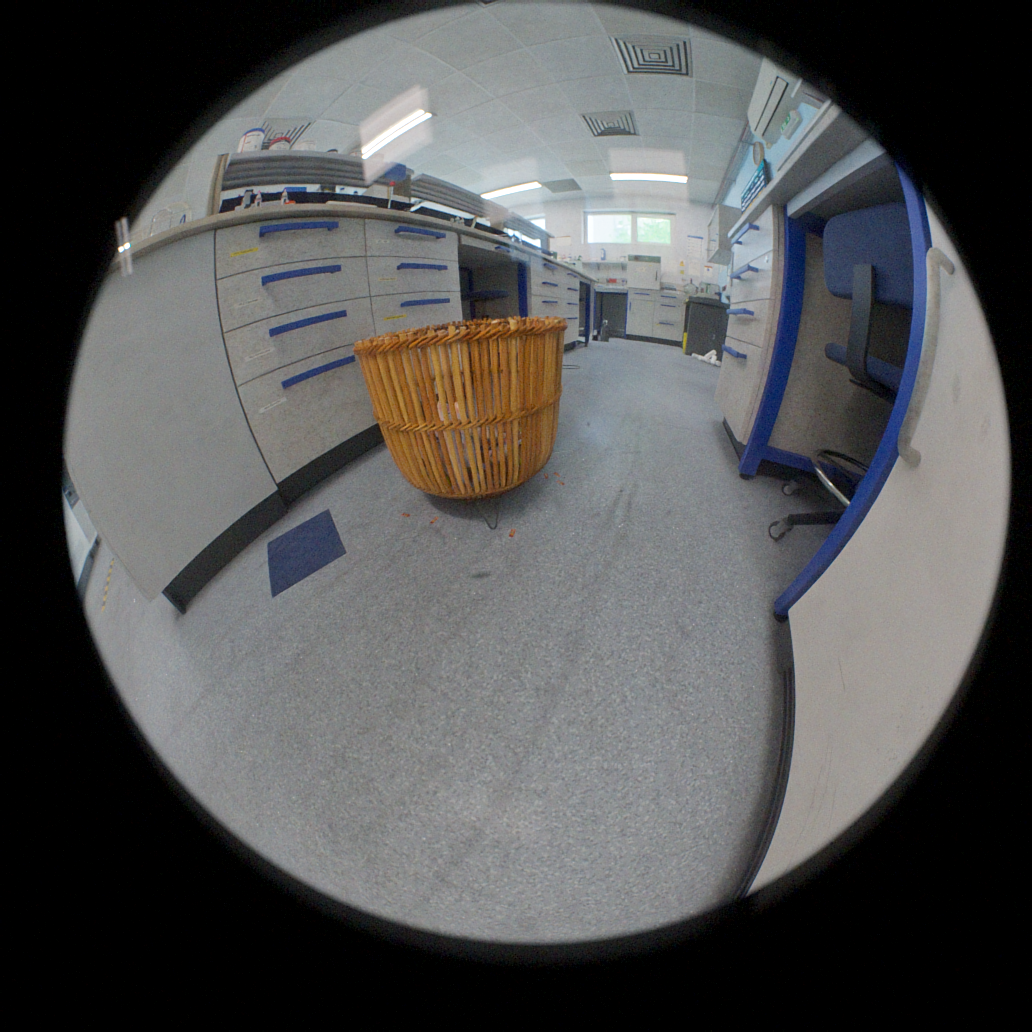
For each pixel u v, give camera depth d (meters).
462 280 1.699
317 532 0.576
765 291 0.492
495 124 1.328
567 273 2.150
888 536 0.126
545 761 0.228
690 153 1.452
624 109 0.959
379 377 0.393
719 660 0.320
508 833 0.132
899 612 0.077
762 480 0.736
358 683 0.296
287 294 0.444
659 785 0.176
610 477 0.775
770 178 0.828
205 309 0.242
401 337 0.334
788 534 0.527
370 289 0.687
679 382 1.765
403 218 0.640
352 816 0.103
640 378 1.797
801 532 0.524
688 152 1.447
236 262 0.262
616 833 0.123
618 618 0.417
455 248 0.948
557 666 0.352
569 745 0.247
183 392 0.257
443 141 1.512
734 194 1.770
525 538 0.586
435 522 0.628
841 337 0.399
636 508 0.658
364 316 0.709
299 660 0.298
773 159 0.625
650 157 1.798
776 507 0.619
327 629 0.366
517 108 1.069
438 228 0.827
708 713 0.251
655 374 1.938
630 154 1.830
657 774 0.191
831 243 0.208
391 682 0.310
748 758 0.166
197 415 0.309
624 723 0.266
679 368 2.236
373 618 0.404
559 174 2.620
